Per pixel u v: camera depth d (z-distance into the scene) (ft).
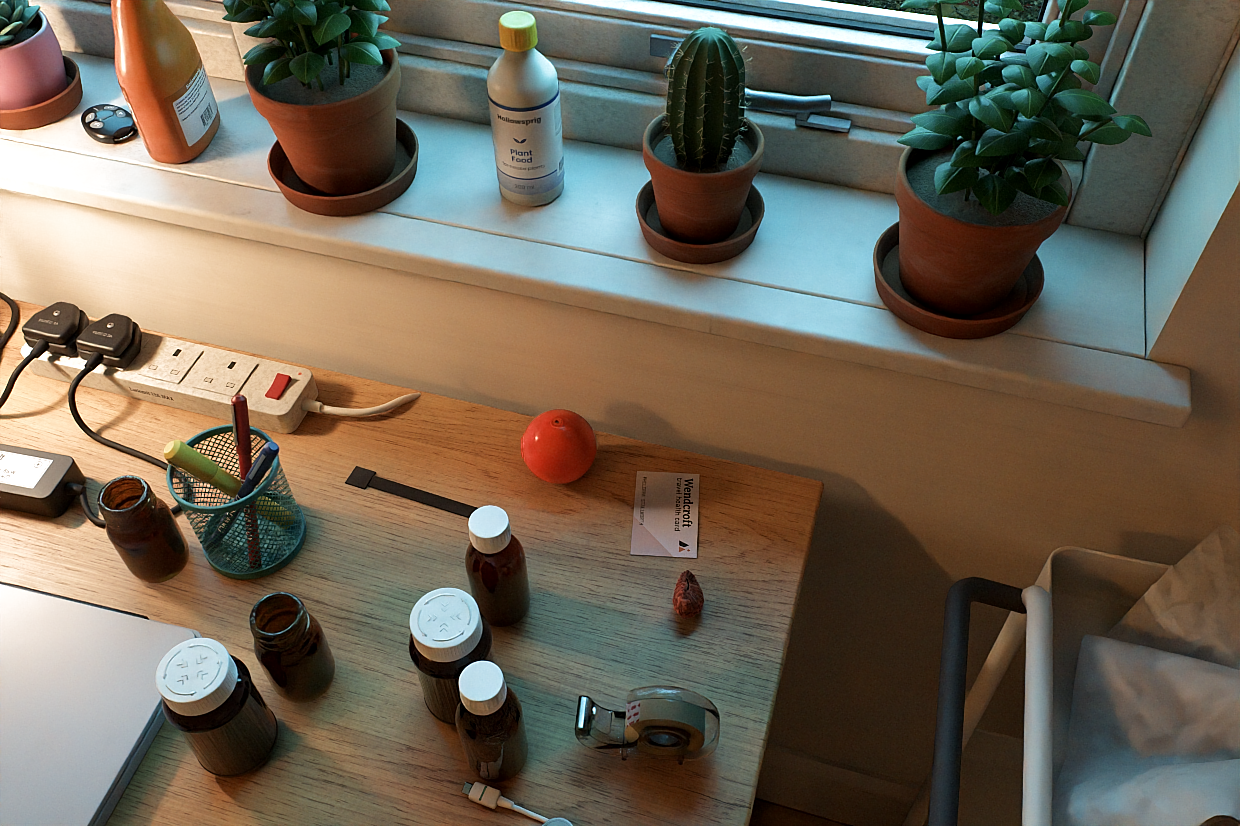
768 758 4.621
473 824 2.446
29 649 2.664
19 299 3.757
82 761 2.479
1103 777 2.370
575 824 2.443
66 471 2.991
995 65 2.323
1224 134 2.332
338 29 2.514
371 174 2.886
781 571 2.868
